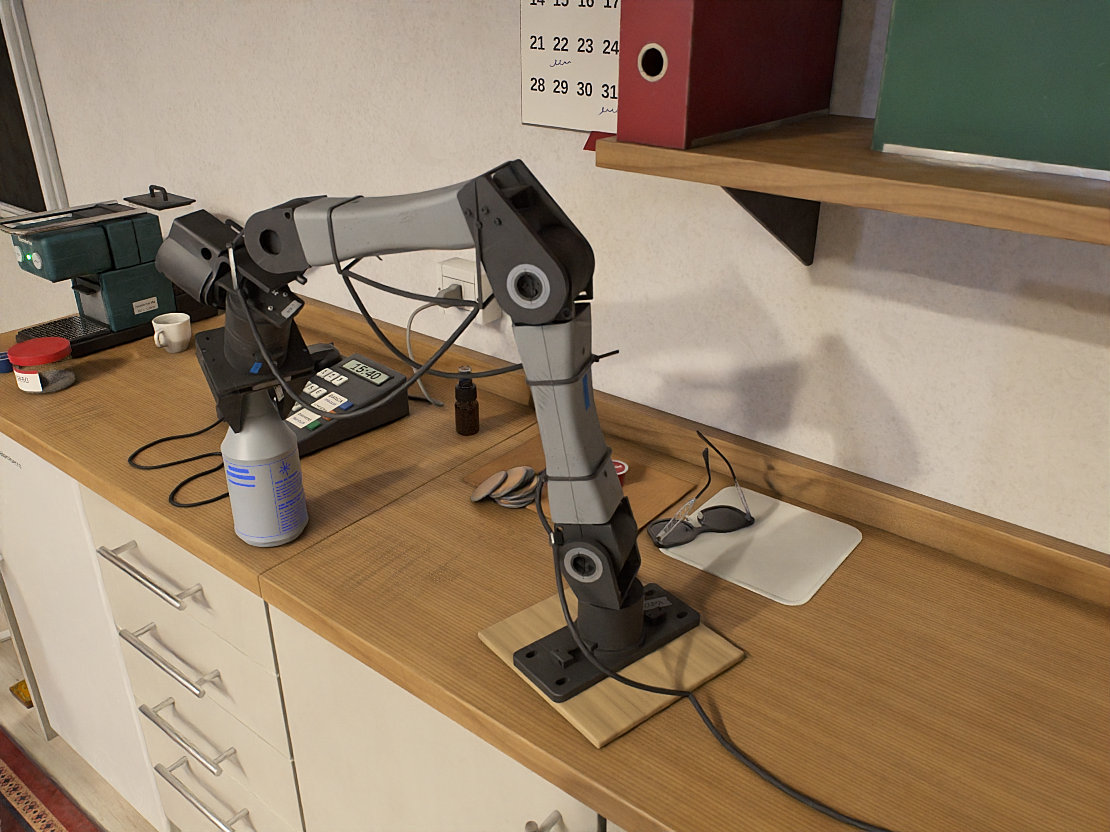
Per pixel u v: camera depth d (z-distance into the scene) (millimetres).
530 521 1129
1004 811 744
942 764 787
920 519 1077
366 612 969
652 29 785
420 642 926
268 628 1105
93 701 1694
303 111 1562
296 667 1092
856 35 964
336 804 1156
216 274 861
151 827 1790
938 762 789
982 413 1019
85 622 1562
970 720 833
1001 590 1008
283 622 1072
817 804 742
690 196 1153
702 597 994
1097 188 672
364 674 993
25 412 1397
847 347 1092
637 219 1215
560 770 791
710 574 1032
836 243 1056
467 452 1288
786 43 887
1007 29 707
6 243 2545
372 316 1638
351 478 1222
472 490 1195
